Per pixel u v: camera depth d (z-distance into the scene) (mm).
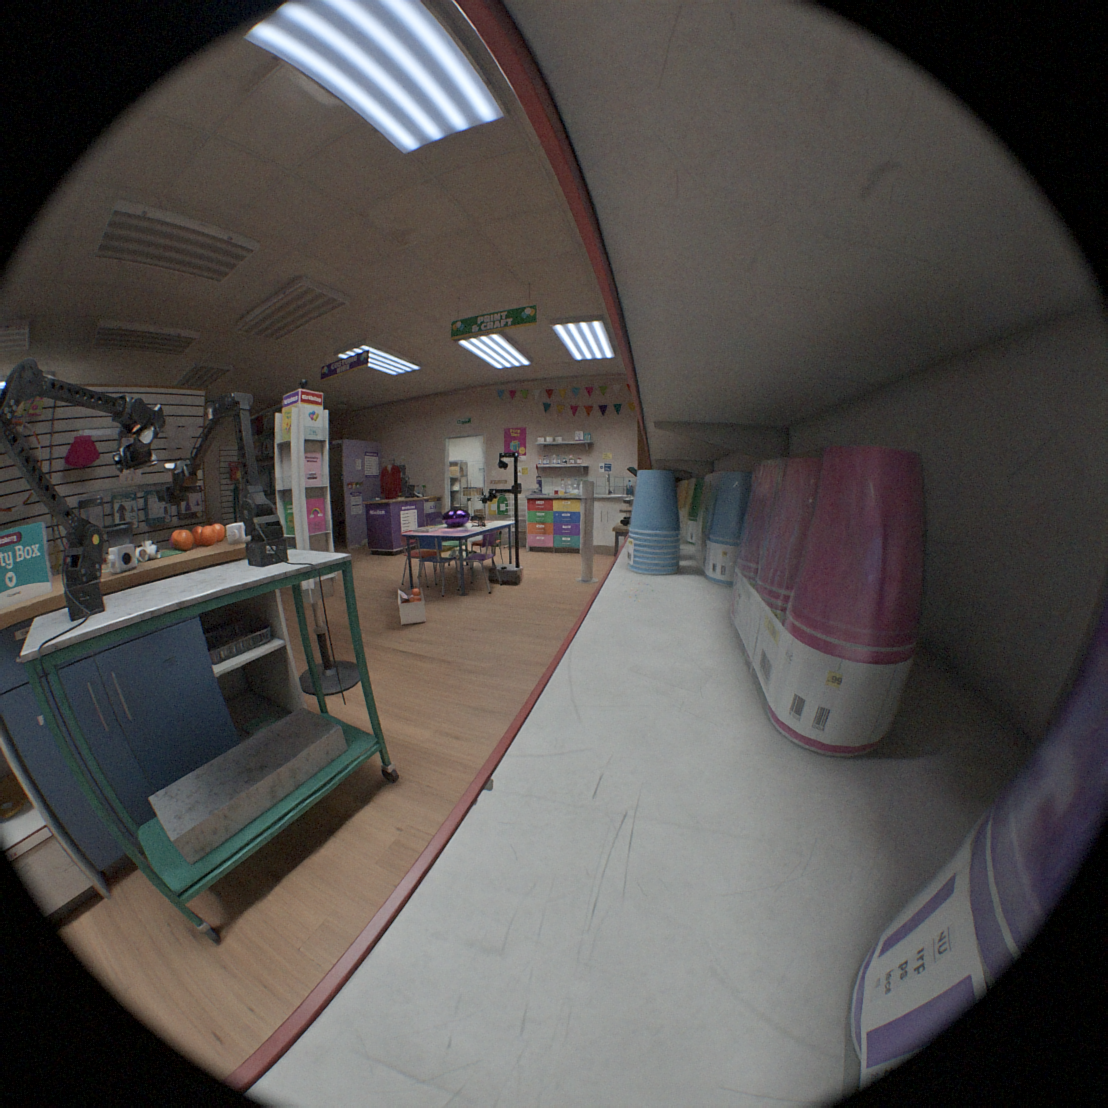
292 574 781
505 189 1456
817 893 65
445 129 866
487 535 3530
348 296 2483
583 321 3397
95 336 1057
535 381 5815
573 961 61
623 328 245
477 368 5142
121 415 414
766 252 126
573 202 97
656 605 378
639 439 2530
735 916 68
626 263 162
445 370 5118
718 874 86
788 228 101
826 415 426
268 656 1260
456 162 1171
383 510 5436
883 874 59
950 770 86
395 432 6819
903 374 216
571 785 139
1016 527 106
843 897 59
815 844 86
